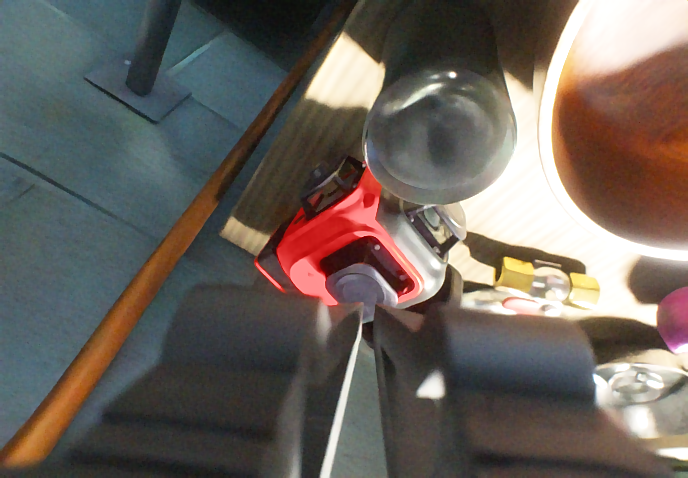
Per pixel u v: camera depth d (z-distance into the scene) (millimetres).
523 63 265
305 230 295
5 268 305
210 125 525
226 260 419
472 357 53
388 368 104
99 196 382
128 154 428
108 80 466
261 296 60
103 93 457
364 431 396
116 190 396
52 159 377
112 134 431
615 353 395
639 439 527
